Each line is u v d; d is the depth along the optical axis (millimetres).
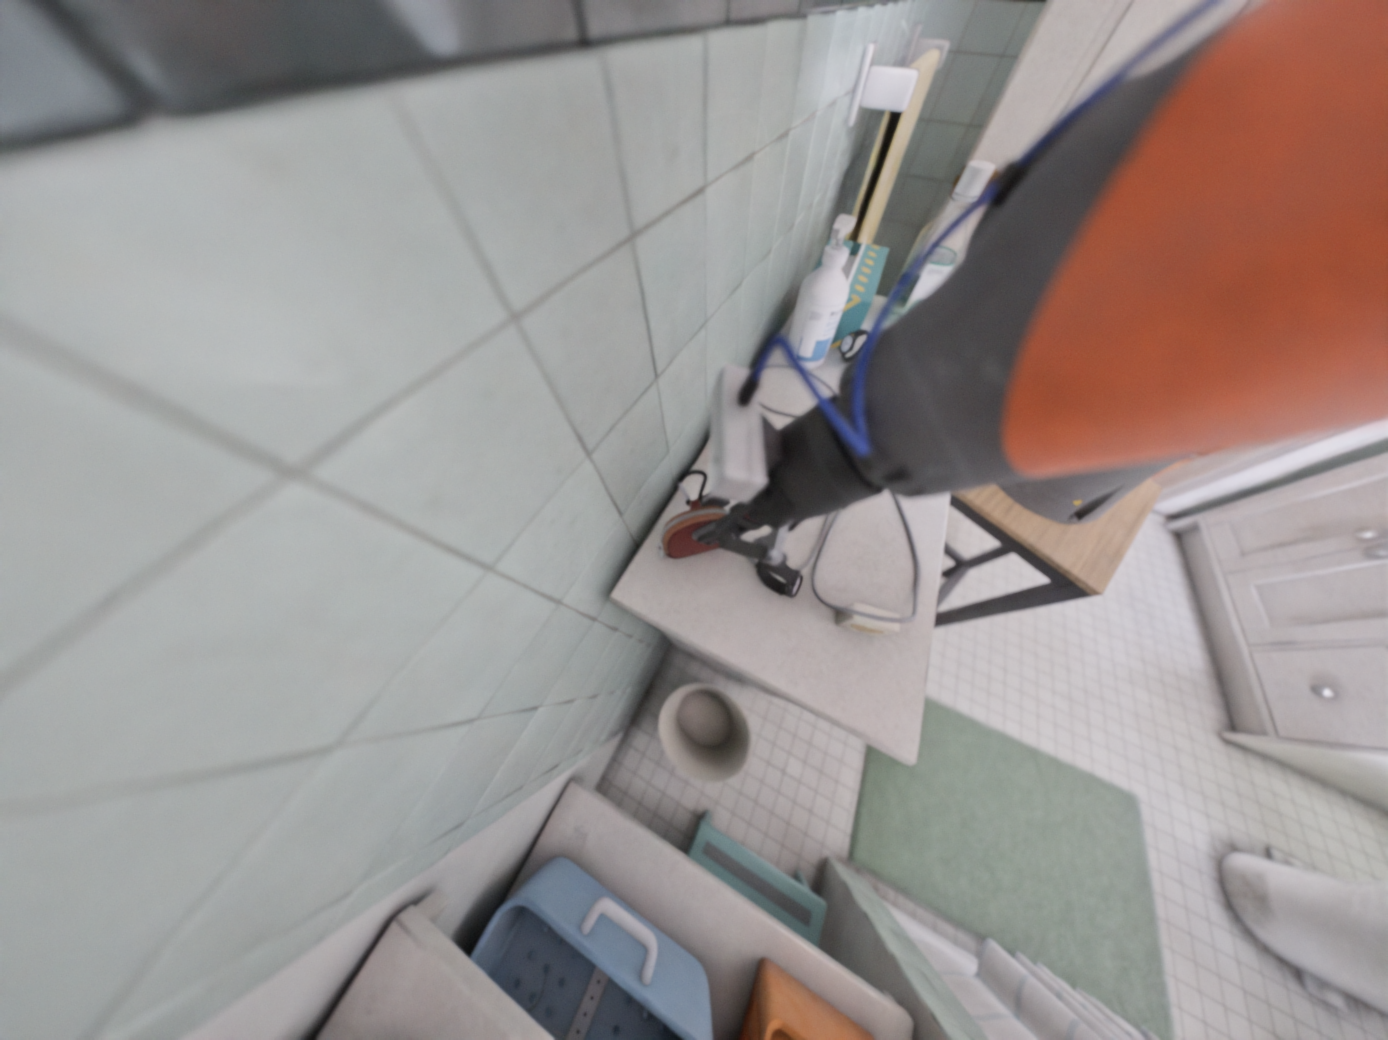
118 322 69
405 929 248
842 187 678
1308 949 676
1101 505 556
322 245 91
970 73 764
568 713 439
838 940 670
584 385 212
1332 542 916
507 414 169
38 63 53
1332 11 63
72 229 61
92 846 95
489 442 165
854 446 147
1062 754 945
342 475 116
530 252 145
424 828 245
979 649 1090
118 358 71
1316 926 664
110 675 87
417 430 133
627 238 196
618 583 350
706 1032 374
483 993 236
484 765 290
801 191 450
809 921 687
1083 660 1075
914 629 328
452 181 111
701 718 980
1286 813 879
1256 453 1101
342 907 202
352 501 124
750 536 379
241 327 84
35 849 86
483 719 262
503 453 176
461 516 168
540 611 274
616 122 157
